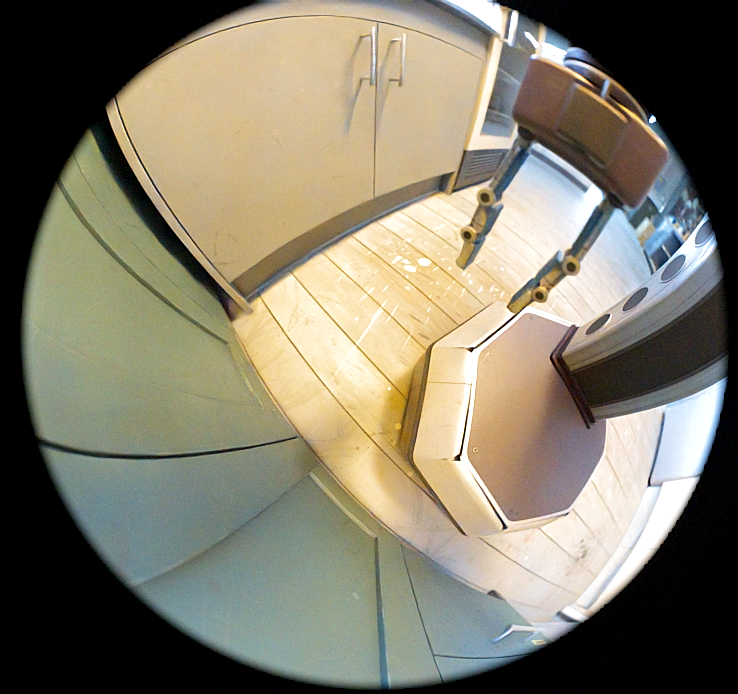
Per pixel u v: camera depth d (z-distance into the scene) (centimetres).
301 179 39.3
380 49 15.7
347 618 6.2
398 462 45.1
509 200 94.3
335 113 28.9
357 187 52.6
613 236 107.7
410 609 9.6
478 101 40.8
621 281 78.4
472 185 97.2
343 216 66.4
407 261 68.9
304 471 27.9
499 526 18.9
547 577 21.2
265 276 61.9
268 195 36.9
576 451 22.0
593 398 22.0
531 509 19.0
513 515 19.1
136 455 5.9
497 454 23.2
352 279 65.5
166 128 9.7
